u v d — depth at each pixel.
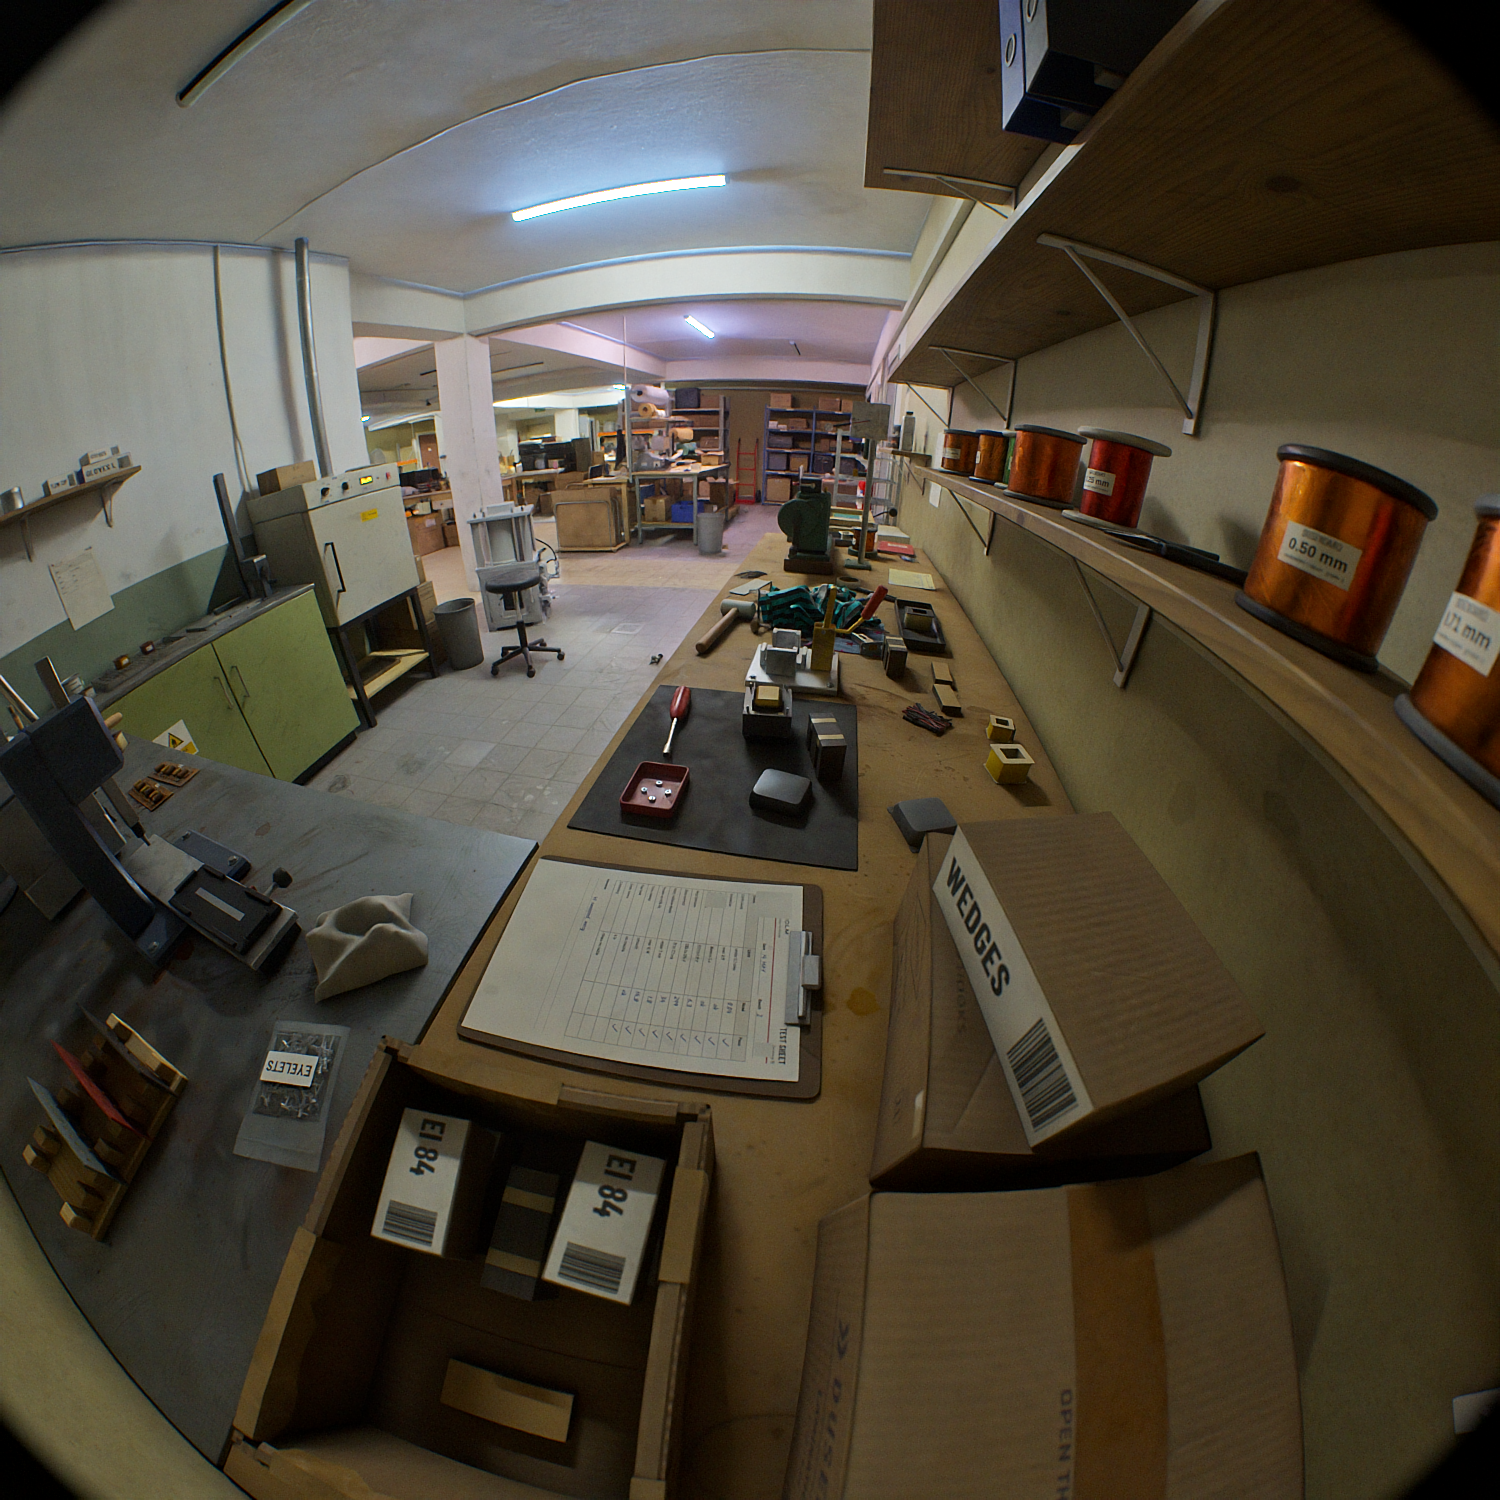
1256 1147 0.205
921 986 0.322
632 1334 0.198
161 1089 0.238
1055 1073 0.200
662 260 2.526
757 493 8.918
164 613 1.375
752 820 0.615
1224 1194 0.139
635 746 0.739
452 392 3.230
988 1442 0.077
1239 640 0.167
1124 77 0.083
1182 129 0.091
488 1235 0.231
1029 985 0.233
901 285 2.417
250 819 0.567
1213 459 0.340
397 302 2.204
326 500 1.732
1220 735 0.360
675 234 2.196
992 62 0.288
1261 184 0.097
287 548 1.775
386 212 1.274
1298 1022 0.213
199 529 1.450
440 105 0.689
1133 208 0.194
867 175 0.741
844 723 0.804
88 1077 0.194
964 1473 0.068
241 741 1.536
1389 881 0.164
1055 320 0.531
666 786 0.662
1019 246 0.331
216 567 1.597
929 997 0.294
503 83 0.671
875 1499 0.064
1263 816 0.295
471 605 2.759
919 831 0.575
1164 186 0.151
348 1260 0.163
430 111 0.703
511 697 2.620
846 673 0.959
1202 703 0.389
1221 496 0.338
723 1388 0.174
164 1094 0.237
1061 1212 0.157
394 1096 0.247
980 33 0.233
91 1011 0.269
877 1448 0.083
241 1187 0.212
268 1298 0.152
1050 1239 0.147
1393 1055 0.126
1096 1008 0.208
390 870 0.520
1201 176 0.122
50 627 0.847
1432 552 0.127
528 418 13.487
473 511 3.859
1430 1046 0.103
